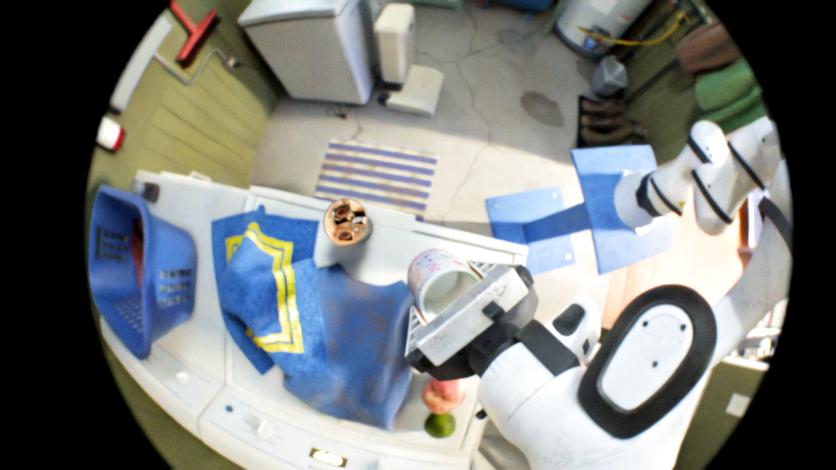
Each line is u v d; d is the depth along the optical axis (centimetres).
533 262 157.1
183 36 56.5
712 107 68.2
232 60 95.2
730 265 169.0
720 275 167.0
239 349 59.0
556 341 20.4
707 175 37.2
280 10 76.5
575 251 160.4
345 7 84.5
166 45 49.2
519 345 22.1
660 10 99.0
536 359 20.4
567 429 14.8
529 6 157.1
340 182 156.4
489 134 163.8
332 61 114.7
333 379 56.0
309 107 160.2
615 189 72.8
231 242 61.4
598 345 93.7
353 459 51.8
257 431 46.7
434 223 157.7
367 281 62.6
